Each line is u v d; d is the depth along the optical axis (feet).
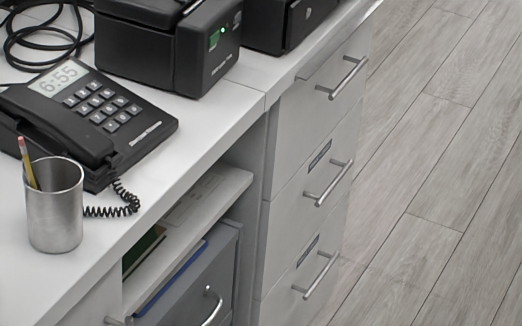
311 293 7.322
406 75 11.875
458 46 12.517
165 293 5.793
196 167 5.124
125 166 4.952
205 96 5.565
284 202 6.629
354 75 6.601
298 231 7.091
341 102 7.041
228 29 5.551
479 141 10.916
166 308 5.698
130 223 4.693
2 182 4.860
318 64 6.066
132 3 5.373
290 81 5.918
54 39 5.943
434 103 11.444
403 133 10.931
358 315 8.721
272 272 6.866
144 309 5.665
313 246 7.523
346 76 6.552
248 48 5.997
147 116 5.207
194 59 5.367
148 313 5.657
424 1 13.403
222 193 6.110
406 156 10.603
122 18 5.448
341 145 7.357
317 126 6.741
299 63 5.956
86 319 4.652
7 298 4.247
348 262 9.252
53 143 4.912
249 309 6.882
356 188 10.120
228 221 6.332
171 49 5.401
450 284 9.100
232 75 5.751
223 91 5.615
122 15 5.420
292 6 5.754
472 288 9.074
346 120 7.276
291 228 6.930
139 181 4.942
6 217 4.660
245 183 6.218
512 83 11.923
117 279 4.815
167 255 5.645
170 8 5.344
